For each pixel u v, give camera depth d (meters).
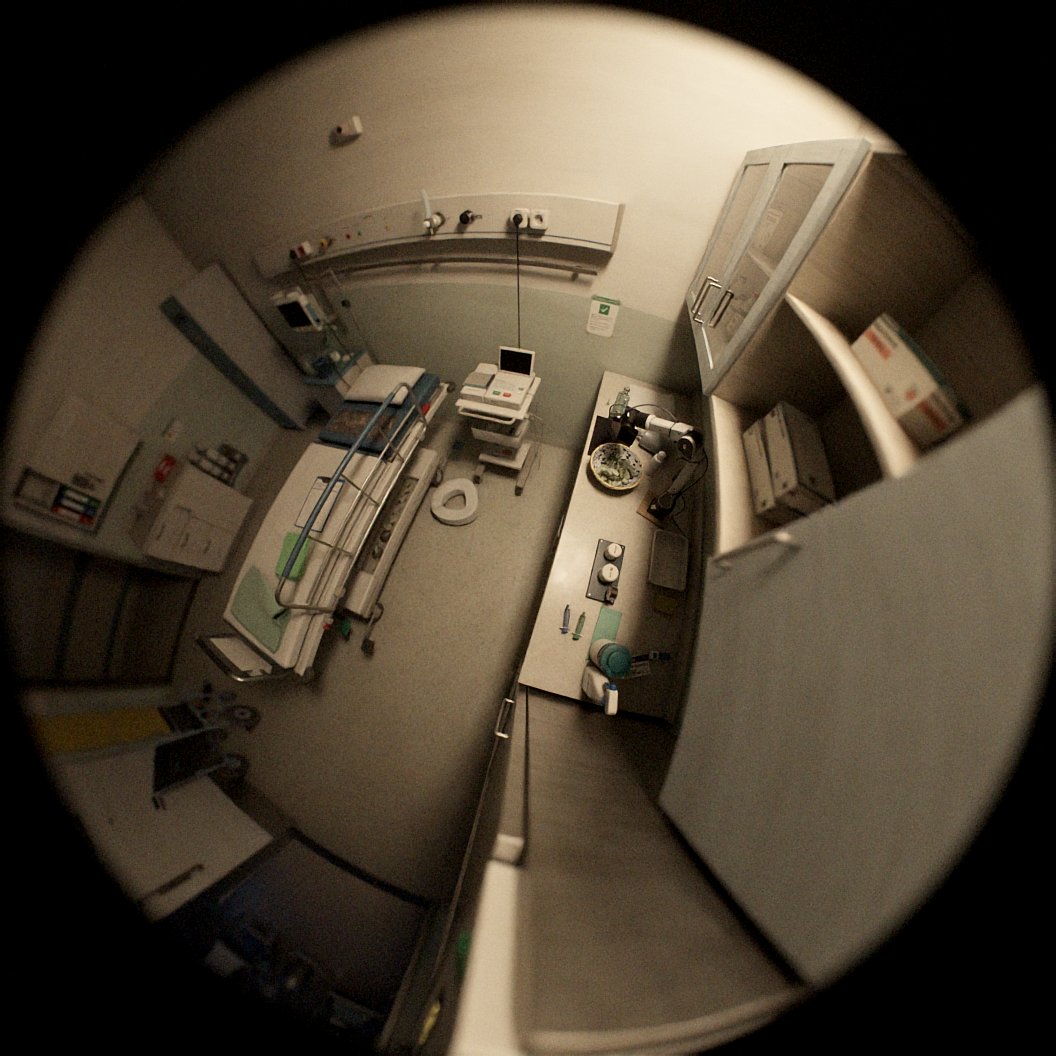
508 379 1.321
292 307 0.973
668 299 0.883
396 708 1.521
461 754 1.439
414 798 1.305
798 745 0.148
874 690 0.102
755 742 0.197
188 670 1.398
